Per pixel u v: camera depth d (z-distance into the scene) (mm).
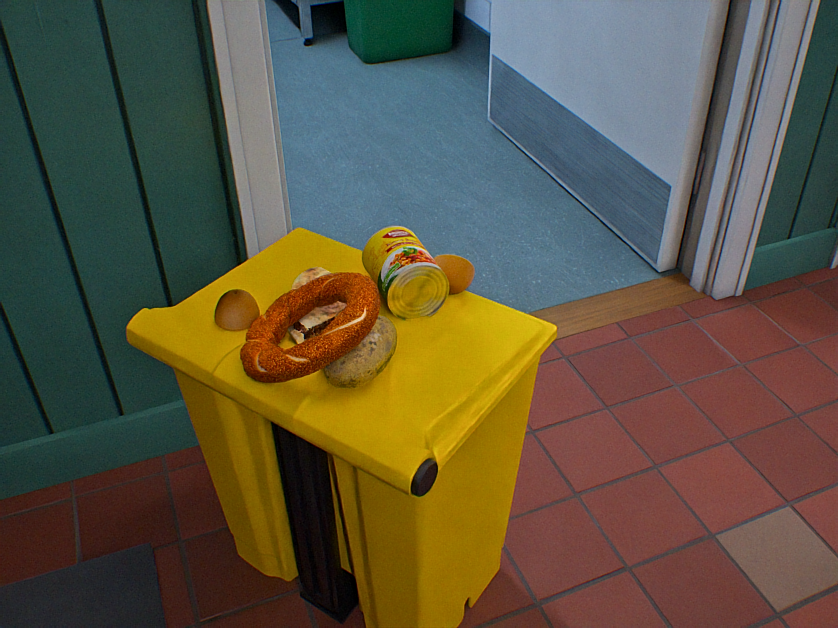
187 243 1217
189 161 1145
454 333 939
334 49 3020
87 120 1058
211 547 1259
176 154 1132
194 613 1170
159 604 1171
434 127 2463
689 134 1624
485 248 1926
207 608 1173
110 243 1169
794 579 1198
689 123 1607
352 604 1162
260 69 1086
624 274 1835
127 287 1220
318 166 2269
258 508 1110
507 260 1885
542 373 1575
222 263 1260
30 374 1240
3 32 962
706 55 1526
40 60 993
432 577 962
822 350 1618
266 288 1006
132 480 1372
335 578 1087
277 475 1056
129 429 1354
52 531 1284
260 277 1027
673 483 1353
